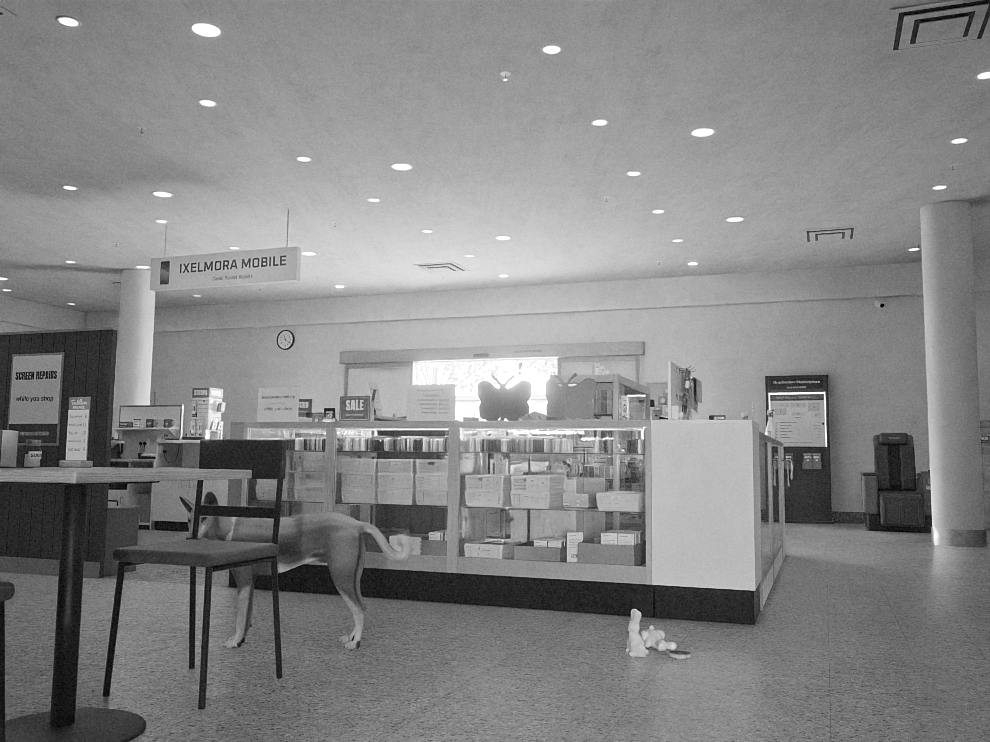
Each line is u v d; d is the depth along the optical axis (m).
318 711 2.731
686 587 4.401
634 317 12.894
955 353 8.664
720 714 2.747
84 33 5.520
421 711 2.743
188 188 8.695
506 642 3.795
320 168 8.050
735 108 6.579
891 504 10.201
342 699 2.870
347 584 3.648
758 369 12.219
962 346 8.661
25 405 5.965
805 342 12.042
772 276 12.143
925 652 3.684
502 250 11.127
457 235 10.406
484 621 4.282
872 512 10.343
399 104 6.575
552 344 13.125
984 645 3.839
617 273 12.414
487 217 9.618
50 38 5.591
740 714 2.749
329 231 10.288
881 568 6.632
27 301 15.122
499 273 12.503
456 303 13.743
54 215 9.728
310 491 5.280
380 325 14.323
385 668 3.300
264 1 5.109
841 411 11.797
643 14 5.210
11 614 4.322
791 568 6.571
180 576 5.760
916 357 11.548
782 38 5.485
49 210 9.531
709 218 9.559
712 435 4.399
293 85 6.260
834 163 7.760
